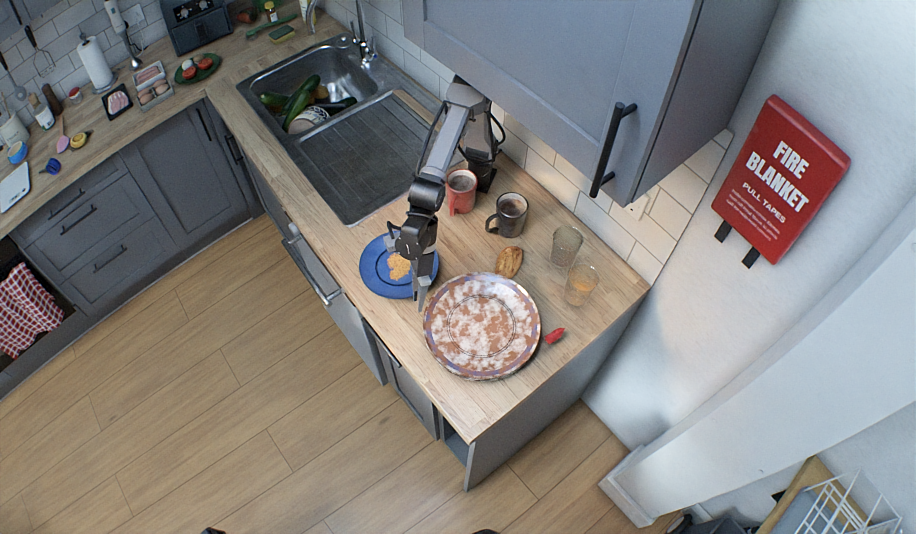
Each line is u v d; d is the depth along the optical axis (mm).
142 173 1834
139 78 1781
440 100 1671
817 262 818
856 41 540
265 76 1775
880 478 843
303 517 1790
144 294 2305
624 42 572
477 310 1233
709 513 1639
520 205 1356
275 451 1929
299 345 2185
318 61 1888
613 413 1890
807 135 676
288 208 1428
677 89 569
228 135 2032
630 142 654
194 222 2222
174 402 2016
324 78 1962
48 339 1930
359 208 1428
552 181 1419
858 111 601
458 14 807
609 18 568
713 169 929
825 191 695
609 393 1832
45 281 1709
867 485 890
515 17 703
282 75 1822
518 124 1399
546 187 1459
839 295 683
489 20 754
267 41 1901
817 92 652
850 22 532
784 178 759
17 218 1446
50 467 1778
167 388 2049
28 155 1614
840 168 648
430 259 1099
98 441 1882
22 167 1552
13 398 1940
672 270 1210
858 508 930
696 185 991
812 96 665
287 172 1502
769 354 947
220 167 2116
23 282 1561
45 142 1649
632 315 1426
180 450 1901
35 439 1841
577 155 762
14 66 1495
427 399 1459
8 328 1592
